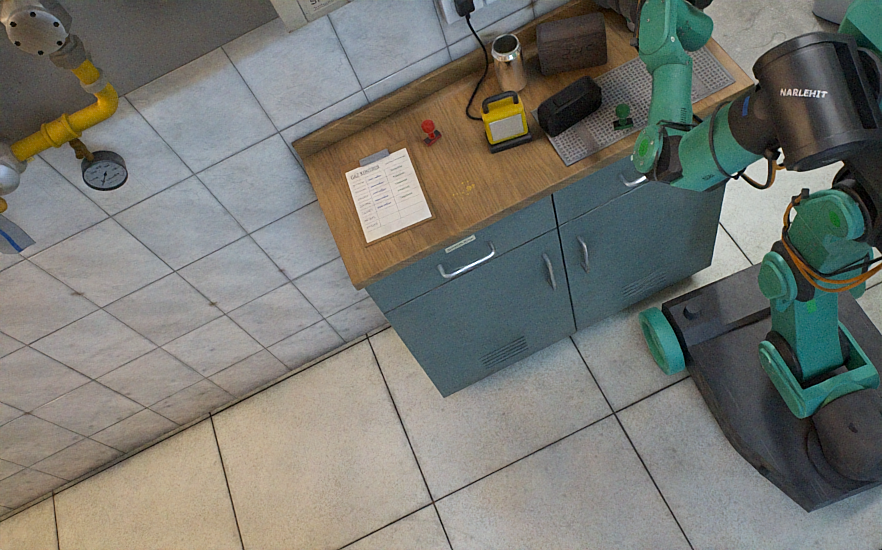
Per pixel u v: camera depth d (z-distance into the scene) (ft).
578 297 6.571
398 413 7.638
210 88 4.827
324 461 7.593
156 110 4.801
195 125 5.015
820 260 4.761
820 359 5.804
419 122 5.460
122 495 7.983
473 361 6.789
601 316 7.111
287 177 5.748
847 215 3.990
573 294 6.483
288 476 7.615
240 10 4.475
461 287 5.622
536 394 7.367
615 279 6.572
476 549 6.834
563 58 5.219
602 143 4.967
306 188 5.930
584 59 5.229
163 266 6.009
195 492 7.788
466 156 5.210
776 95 3.004
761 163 7.927
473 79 5.522
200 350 7.164
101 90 4.197
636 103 5.048
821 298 5.450
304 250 6.555
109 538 7.790
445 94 5.523
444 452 7.327
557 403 7.273
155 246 5.789
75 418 7.263
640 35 4.120
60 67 4.325
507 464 7.122
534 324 6.664
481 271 5.548
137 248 5.731
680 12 4.043
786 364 5.864
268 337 7.449
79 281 5.775
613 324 7.505
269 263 6.509
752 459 6.337
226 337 7.160
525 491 6.964
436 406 7.567
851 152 2.960
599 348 7.426
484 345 6.607
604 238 5.886
